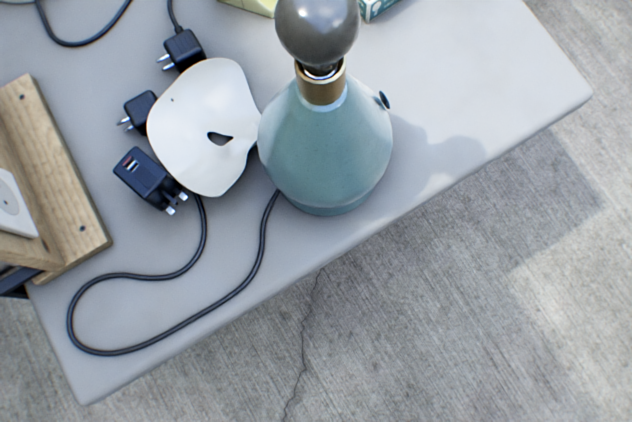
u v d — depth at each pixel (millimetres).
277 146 475
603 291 1299
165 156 584
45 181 601
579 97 635
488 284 1309
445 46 654
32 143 613
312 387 1257
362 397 1249
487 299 1300
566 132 1405
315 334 1288
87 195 602
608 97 1429
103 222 606
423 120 629
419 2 670
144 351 569
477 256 1327
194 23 669
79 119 639
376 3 630
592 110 1420
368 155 479
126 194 614
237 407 1248
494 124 627
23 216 516
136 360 567
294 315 1300
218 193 544
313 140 439
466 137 623
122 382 566
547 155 1390
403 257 1330
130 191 615
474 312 1293
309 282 1319
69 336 569
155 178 547
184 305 581
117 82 650
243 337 1289
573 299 1295
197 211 607
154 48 661
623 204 1353
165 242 599
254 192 611
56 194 597
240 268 590
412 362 1267
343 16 302
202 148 612
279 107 454
